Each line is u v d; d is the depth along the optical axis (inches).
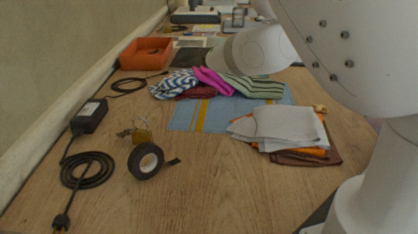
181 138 22.64
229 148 21.54
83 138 22.32
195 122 24.77
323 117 25.83
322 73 5.79
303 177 18.60
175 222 15.28
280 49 16.30
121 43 40.04
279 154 20.36
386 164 8.39
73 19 25.95
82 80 27.74
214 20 61.40
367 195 9.39
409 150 7.51
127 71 35.79
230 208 16.27
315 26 5.46
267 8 14.93
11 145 17.43
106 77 34.63
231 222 15.34
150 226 14.96
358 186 11.36
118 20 39.33
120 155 20.52
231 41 18.55
